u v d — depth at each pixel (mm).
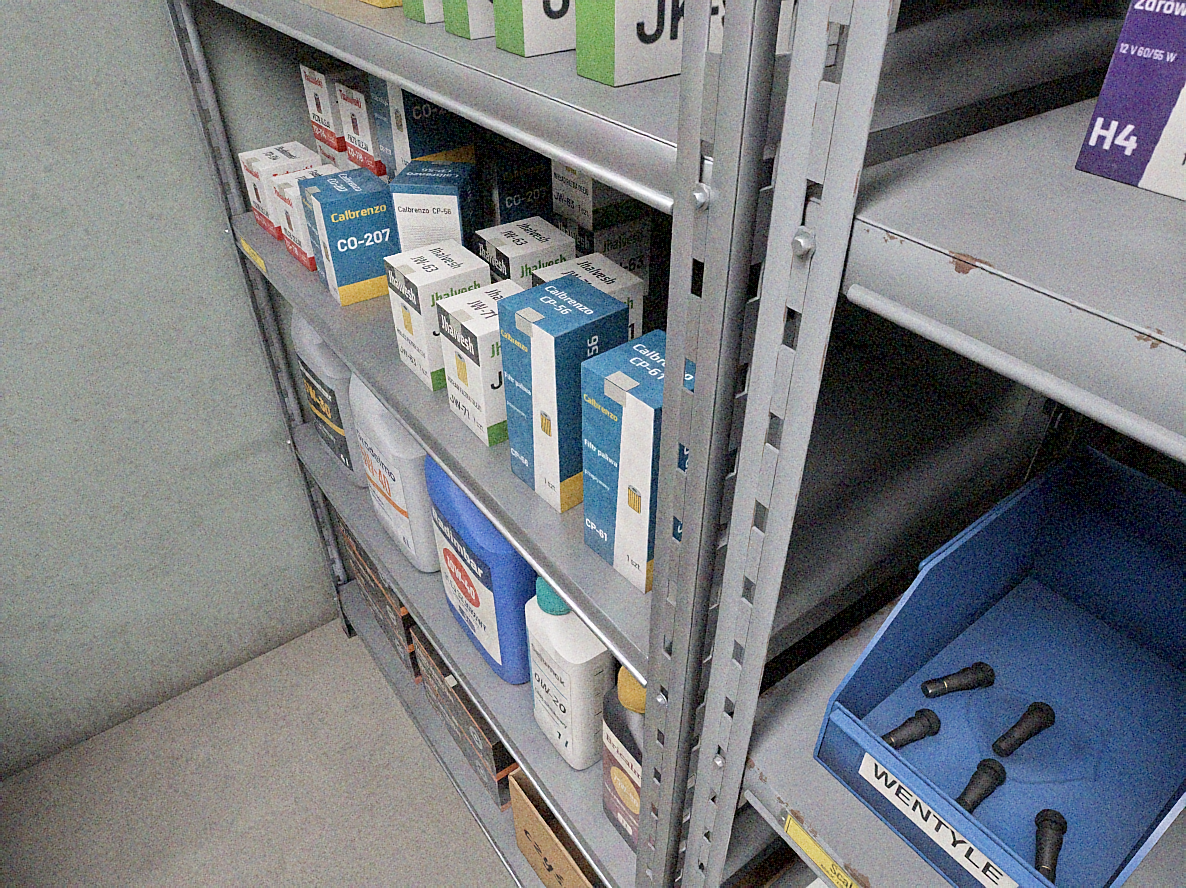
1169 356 212
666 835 625
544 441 630
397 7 596
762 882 1173
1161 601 521
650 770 602
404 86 519
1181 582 505
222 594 1522
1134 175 297
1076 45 488
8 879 1297
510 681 974
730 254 332
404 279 750
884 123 361
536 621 810
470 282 761
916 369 830
